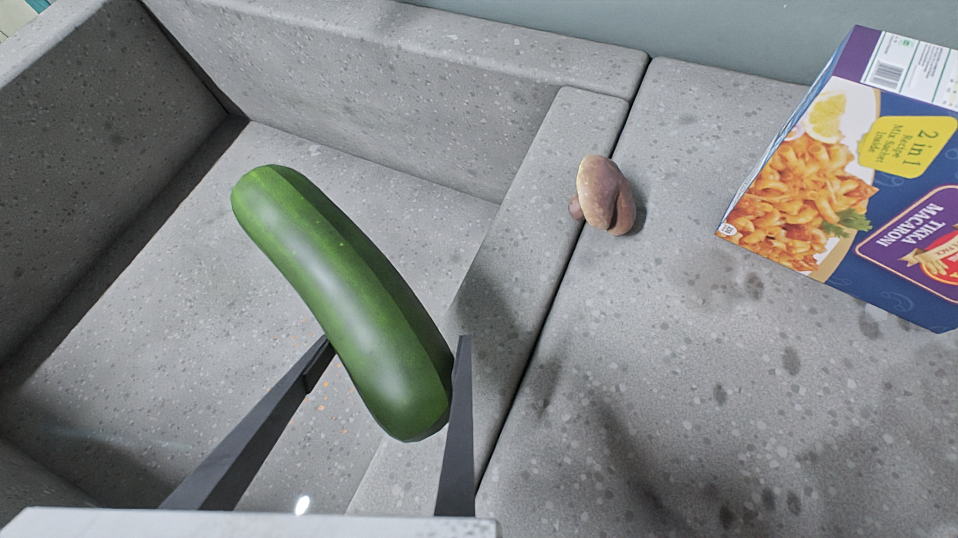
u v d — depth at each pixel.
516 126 0.449
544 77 0.384
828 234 0.243
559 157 0.339
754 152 0.325
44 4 0.788
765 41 0.343
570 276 0.294
